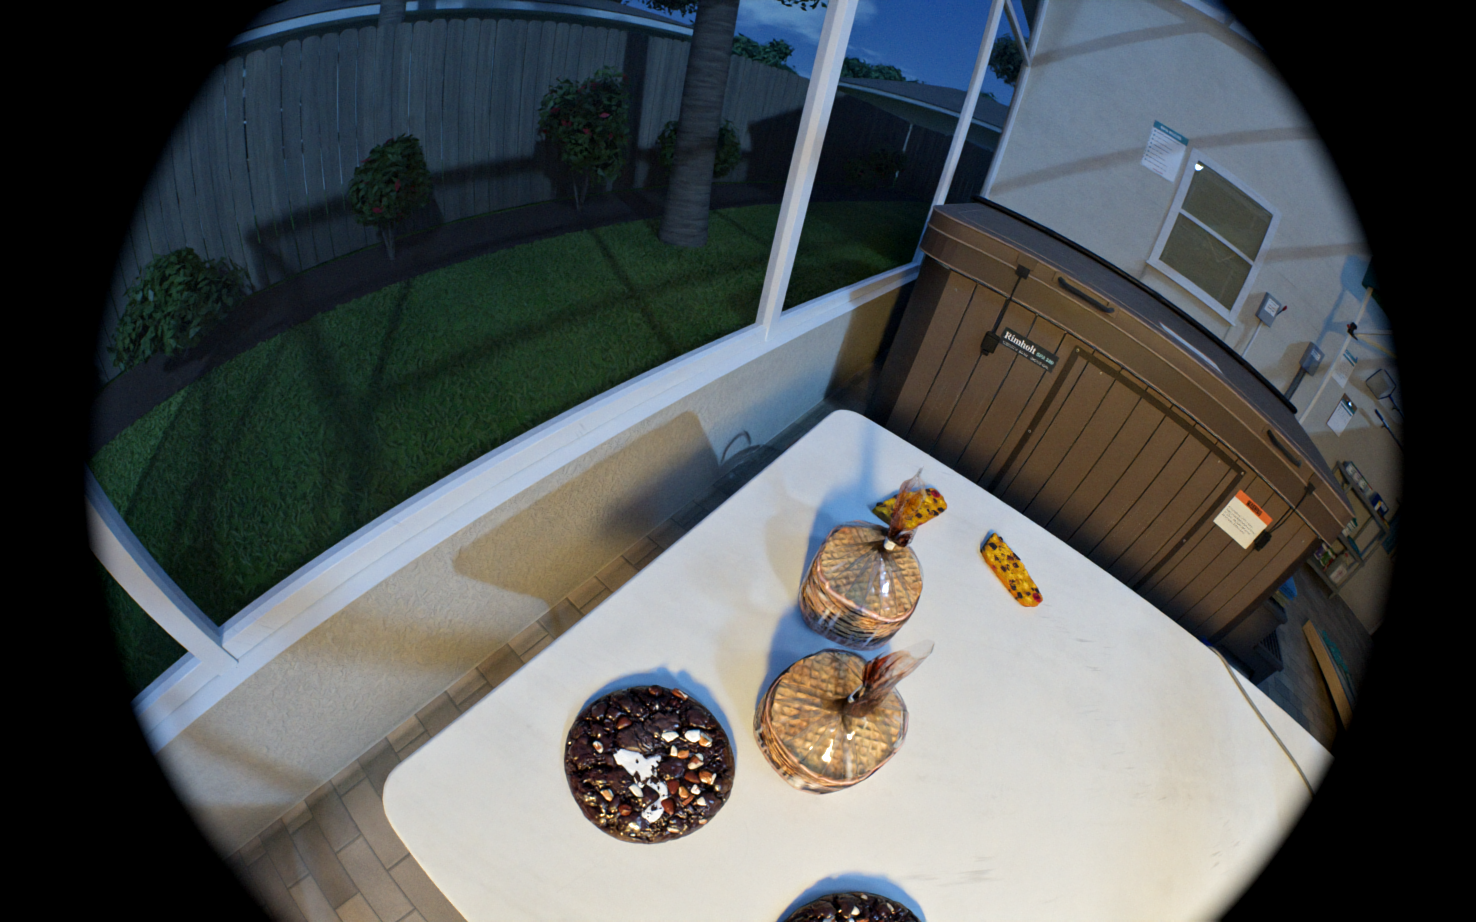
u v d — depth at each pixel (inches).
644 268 109.24
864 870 9.14
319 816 20.32
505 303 85.32
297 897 13.40
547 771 9.94
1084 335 43.16
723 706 12.44
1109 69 72.97
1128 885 7.64
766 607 15.25
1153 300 56.48
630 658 13.01
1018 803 10.66
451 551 27.97
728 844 9.43
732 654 13.76
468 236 114.80
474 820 8.32
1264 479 32.81
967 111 67.67
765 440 67.06
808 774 9.77
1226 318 83.64
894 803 10.72
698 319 92.31
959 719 12.95
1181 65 56.72
